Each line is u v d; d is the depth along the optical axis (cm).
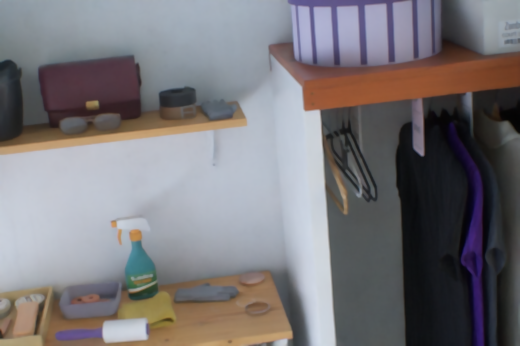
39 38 209.4
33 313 209.6
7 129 199.0
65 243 225.8
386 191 233.7
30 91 212.9
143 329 198.7
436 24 182.5
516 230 189.9
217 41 215.4
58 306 223.3
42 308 220.1
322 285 188.2
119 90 206.5
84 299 218.0
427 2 178.3
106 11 209.6
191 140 222.1
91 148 219.2
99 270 229.4
